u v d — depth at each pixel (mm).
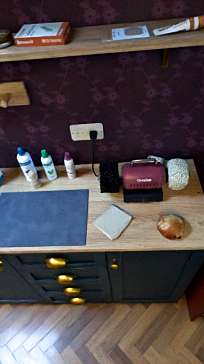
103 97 934
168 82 884
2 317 1624
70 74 868
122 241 914
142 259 1024
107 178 936
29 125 1041
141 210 993
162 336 1480
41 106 969
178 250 933
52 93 925
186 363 1388
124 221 953
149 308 1583
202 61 826
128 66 842
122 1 701
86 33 715
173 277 1186
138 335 1494
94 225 968
